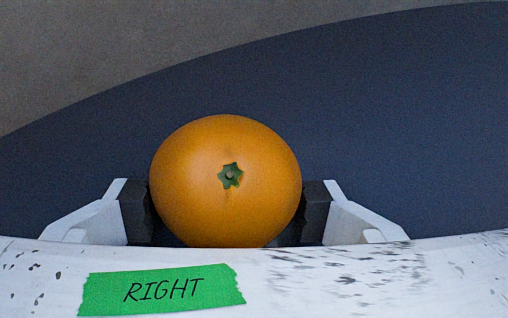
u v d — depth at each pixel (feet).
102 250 0.191
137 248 0.197
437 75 0.508
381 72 0.495
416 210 0.434
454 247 0.200
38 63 1.304
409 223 0.428
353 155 0.448
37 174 0.400
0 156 0.401
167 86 0.453
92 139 0.422
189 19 1.547
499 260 0.183
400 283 0.171
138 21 1.396
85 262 0.176
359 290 0.168
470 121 0.490
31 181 0.397
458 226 0.434
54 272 0.164
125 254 0.189
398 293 0.164
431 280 0.172
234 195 0.254
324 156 0.444
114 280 0.164
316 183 0.349
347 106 0.469
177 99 0.448
